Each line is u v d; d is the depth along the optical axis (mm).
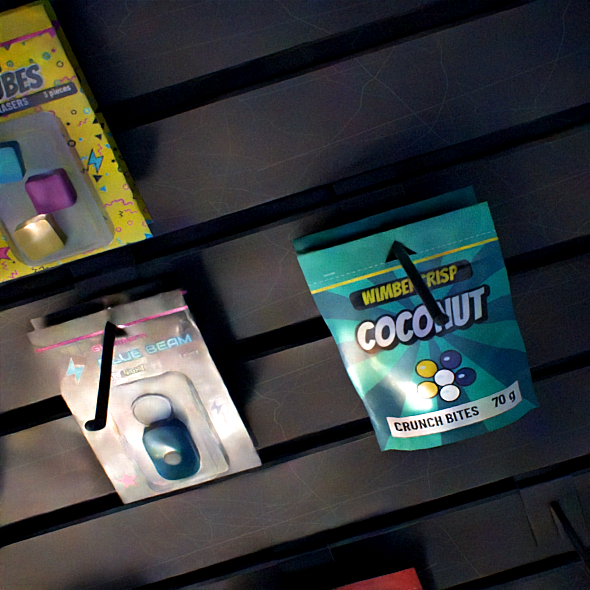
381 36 514
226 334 563
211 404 532
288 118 512
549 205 547
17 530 628
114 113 518
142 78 495
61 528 612
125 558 626
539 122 542
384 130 519
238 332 563
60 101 451
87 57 488
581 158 537
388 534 638
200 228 551
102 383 450
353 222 511
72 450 587
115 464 546
